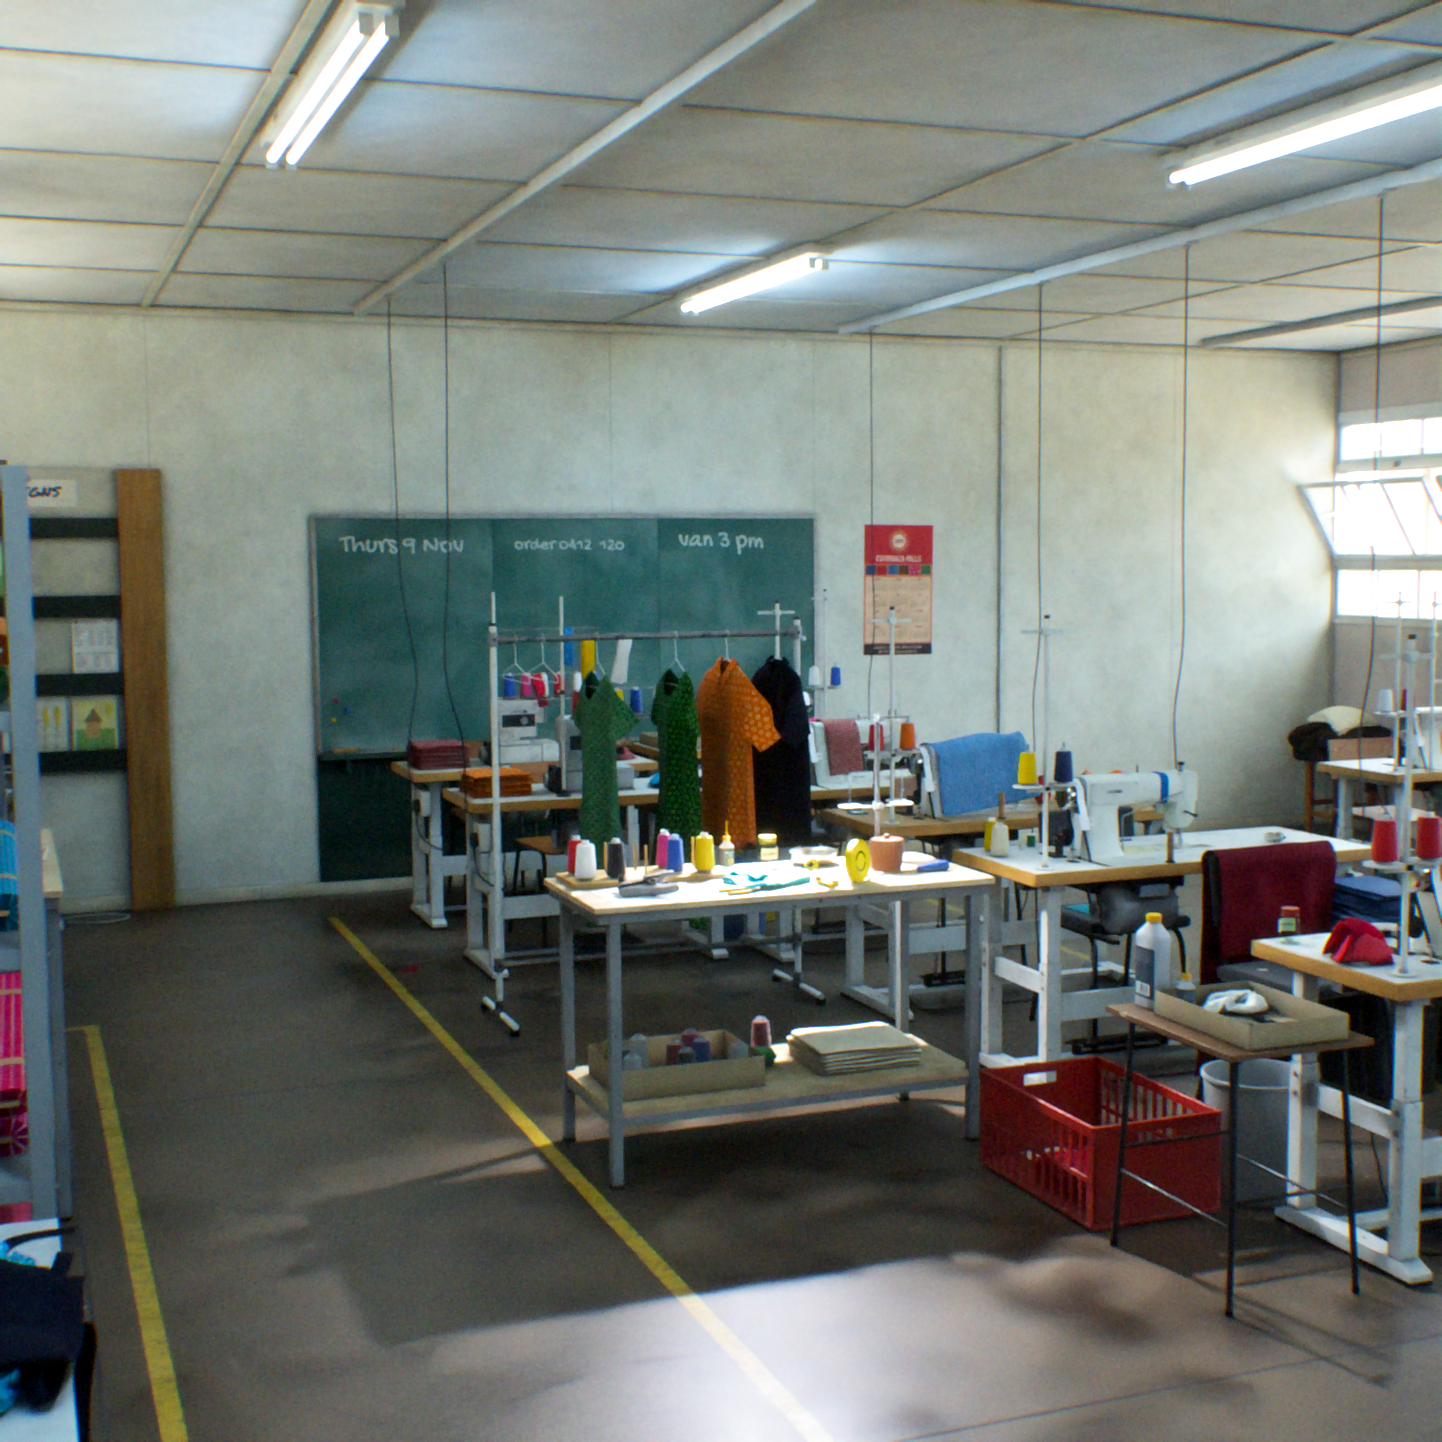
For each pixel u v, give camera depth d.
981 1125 5.382
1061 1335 4.220
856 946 7.399
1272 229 7.268
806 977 7.798
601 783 7.058
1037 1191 5.112
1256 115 5.357
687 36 4.494
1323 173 6.191
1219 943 5.962
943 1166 5.387
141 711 9.298
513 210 6.474
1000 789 7.301
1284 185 6.390
